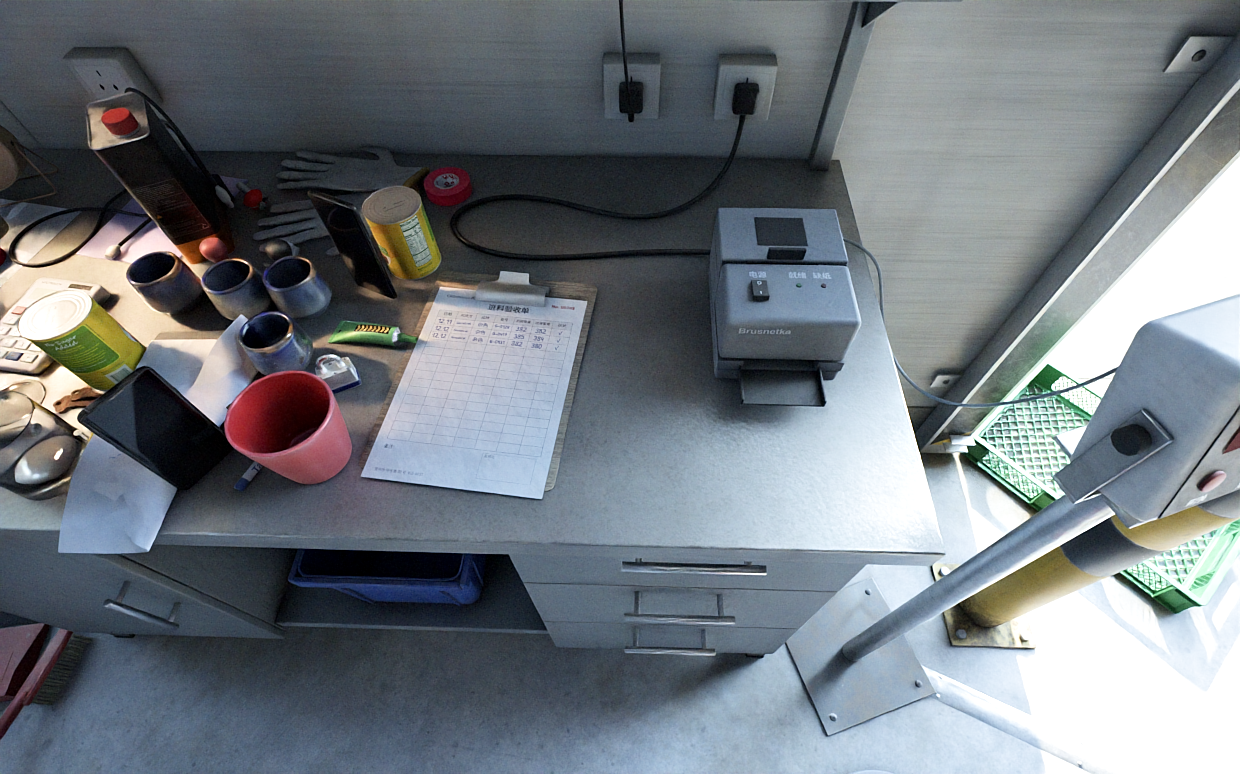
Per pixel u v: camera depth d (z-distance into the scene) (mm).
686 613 1020
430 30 859
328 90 939
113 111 712
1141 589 1490
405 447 694
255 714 1347
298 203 925
